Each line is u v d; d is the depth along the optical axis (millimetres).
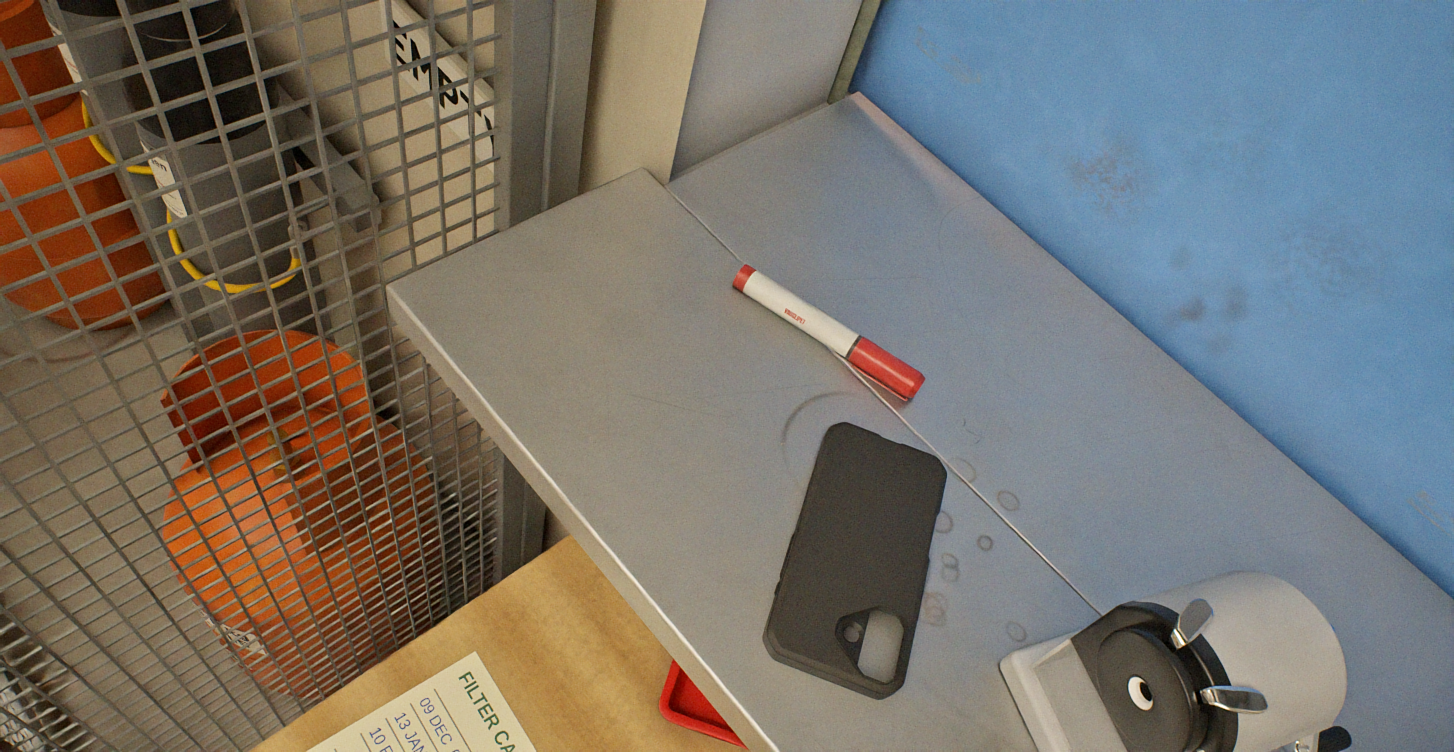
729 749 684
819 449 570
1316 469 637
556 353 570
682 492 536
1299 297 590
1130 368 657
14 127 1292
